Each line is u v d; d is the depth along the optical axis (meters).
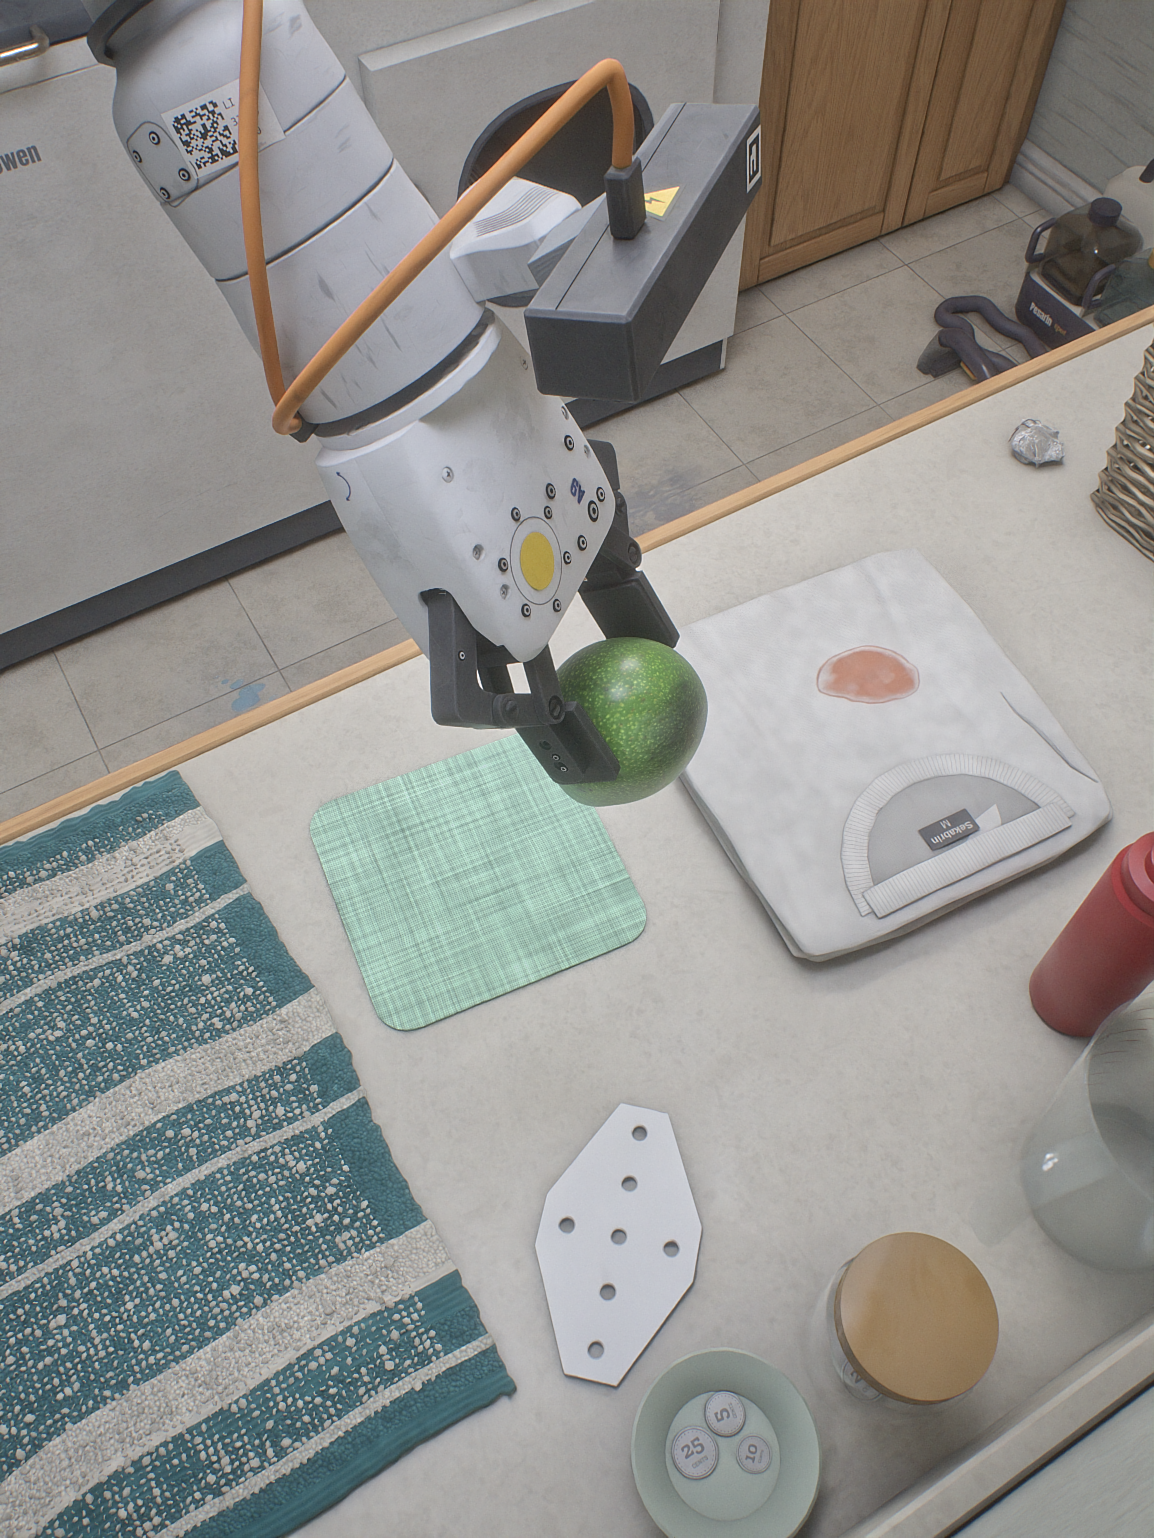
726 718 0.871
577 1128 0.753
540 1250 0.711
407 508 0.423
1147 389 0.904
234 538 2.073
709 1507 0.644
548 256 0.372
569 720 0.488
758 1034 0.783
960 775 0.846
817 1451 0.637
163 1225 0.720
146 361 1.750
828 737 0.863
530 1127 0.753
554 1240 0.713
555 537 0.468
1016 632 0.950
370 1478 0.657
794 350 2.479
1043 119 2.632
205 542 2.047
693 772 0.852
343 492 0.428
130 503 1.914
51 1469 0.656
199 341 1.769
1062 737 0.867
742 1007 0.793
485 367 0.438
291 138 0.365
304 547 2.213
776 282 2.590
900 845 0.817
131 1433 0.663
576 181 2.234
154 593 2.094
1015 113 2.583
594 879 0.839
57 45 1.404
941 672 0.894
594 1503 0.650
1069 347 1.117
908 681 0.885
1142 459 0.944
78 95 1.452
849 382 2.430
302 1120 0.751
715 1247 0.717
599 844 0.853
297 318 0.392
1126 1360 0.593
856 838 0.819
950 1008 0.792
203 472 1.941
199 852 0.846
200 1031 0.781
